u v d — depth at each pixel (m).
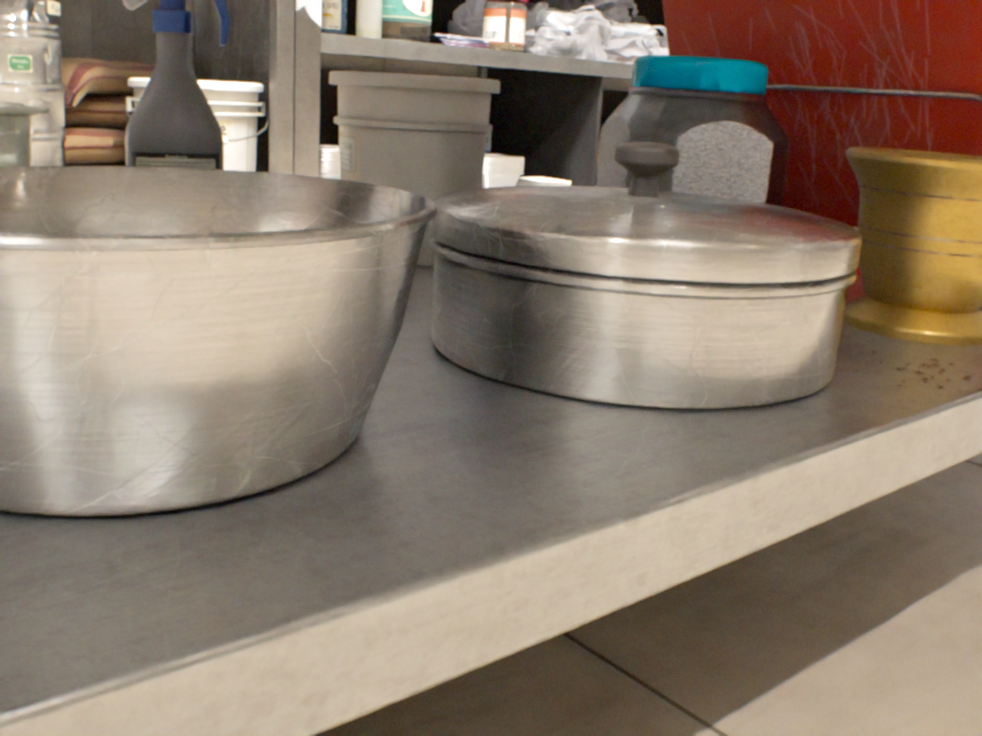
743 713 0.560
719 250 0.378
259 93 2.276
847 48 0.813
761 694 0.580
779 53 0.868
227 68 2.394
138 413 0.250
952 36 0.739
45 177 0.395
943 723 0.558
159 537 0.262
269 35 2.203
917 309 0.562
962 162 0.513
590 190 0.493
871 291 0.583
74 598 0.228
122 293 0.233
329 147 2.465
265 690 0.222
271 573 0.246
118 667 0.202
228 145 2.053
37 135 1.680
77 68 2.021
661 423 0.382
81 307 0.232
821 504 0.374
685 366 0.394
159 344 0.243
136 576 0.240
